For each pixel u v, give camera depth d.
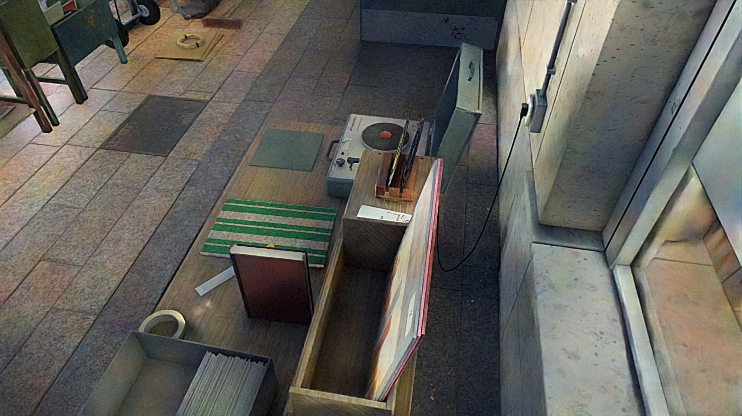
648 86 1.241
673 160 1.199
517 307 1.745
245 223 1.418
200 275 1.286
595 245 1.567
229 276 1.281
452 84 1.557
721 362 1.278
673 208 1.298
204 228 1.407
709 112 1.100
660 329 1.312
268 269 1.046
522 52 2.462
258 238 1.377
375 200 1.149
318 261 1.319
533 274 1.495
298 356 1.122
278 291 1.098
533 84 2.046
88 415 0.932
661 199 1.285
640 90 1.252
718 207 1.055
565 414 1.175
